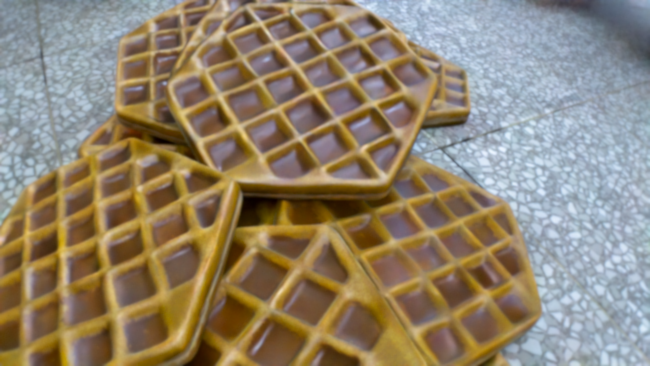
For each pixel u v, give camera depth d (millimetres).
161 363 191
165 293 213
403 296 269
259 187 288
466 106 462
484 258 300
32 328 207
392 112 329
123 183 285
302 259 241
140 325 206
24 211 274
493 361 257
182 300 207
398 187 344
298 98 322
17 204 279
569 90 586
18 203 280
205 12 420
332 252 246
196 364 214
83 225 262
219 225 239
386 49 360
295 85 334
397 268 285
